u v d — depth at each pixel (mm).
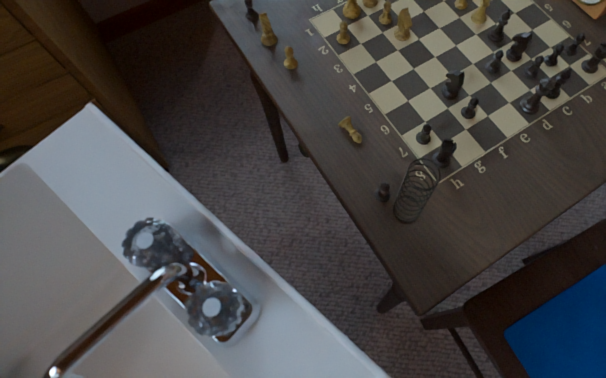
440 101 735
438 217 649
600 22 814
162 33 1693
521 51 747
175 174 1445
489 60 773
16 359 728
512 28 804
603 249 901
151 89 1584
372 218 647
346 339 439
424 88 745
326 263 1330
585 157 695
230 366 440
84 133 548
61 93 897
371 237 635
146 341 750
